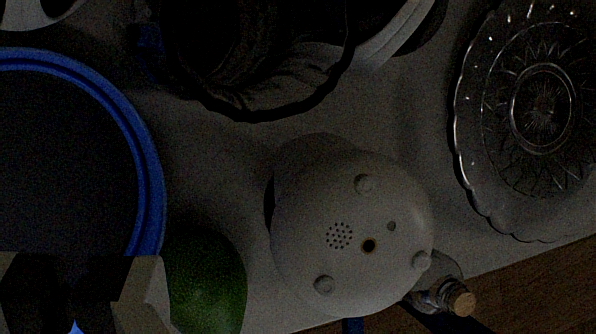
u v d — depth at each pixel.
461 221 0.501
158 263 0.131
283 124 0.444
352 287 0.344
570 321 1.621
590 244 1.592
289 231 0.337
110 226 0.418
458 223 0.501
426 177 0.485
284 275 0.346
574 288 1.603
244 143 0.438
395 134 0.470
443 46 0.469
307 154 0.378
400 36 0.331
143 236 0.418
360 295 0.347
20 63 0.373
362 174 0.337
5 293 0.120
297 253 0.337
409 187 0.347
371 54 0.341
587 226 0.545
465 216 0.502
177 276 0.385
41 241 0.403
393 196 0.342
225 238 0.404
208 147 0.431
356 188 0.333
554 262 1.562
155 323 0.113
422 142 0.478
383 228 0.343
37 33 0.384
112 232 0.419
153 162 0.402
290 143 0.396
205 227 0.407
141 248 0.417
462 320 0.814
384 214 0.341
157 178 0.404
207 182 0.436
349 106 0.456
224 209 0.442
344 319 1.187
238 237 0.449
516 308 1.551
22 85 0.384
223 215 0.443
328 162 0.343
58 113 0.394
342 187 0.335
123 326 0.112
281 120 0.443
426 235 0.354
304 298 0.348
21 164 0.390
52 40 0.388
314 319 0.478
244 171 0.442
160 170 0.390
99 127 0.404
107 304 0.119
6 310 0.121
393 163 0.349
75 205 0.407
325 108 0.451
